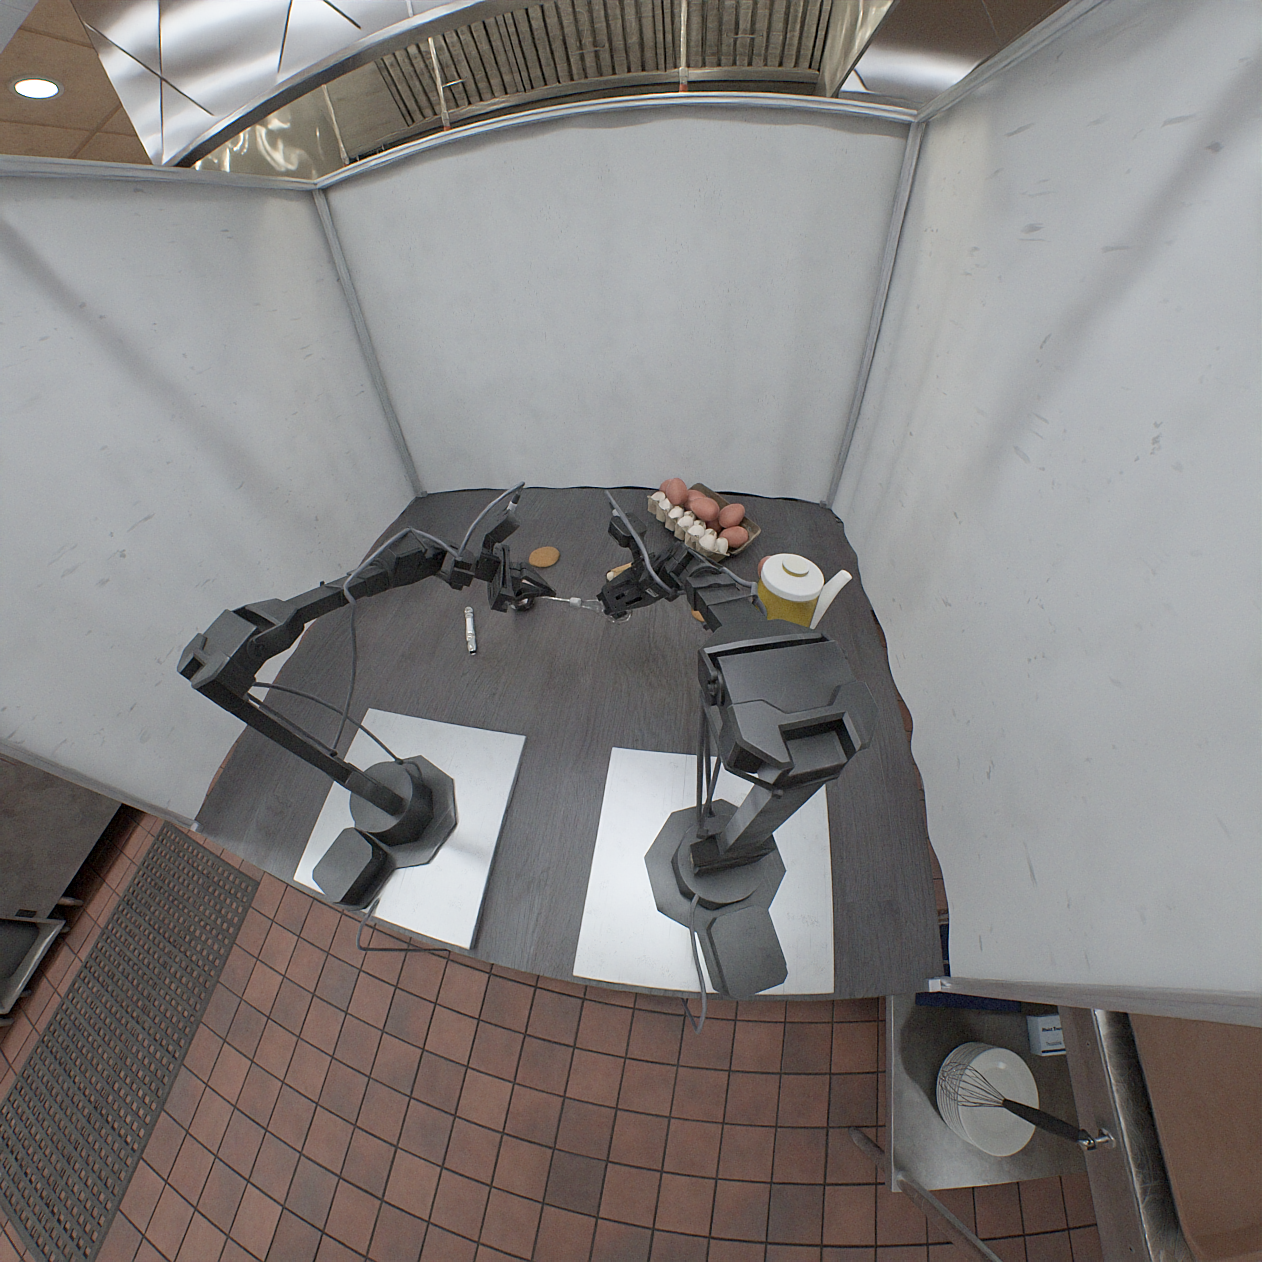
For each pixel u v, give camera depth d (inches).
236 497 25.85
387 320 34.53
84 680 15.33
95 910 36.13
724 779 25.47
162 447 18.73
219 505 24.58
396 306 33.46
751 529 44.09
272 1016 32.62
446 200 25.10
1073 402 11.71
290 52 12.59
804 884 20.67
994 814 16.54
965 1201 19.03
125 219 11.47
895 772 25.29
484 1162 25.32
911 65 18.08
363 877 19.71
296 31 11.67
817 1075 30.66
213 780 55.01
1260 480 5.40
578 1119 29.03
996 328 15.85
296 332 27.32
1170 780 7.95
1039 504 14.89
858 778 25.32
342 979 37.43
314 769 26.51
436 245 28.52
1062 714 13.11
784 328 32.80
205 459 22.23
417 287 32.07
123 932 34.98
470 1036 34.76
